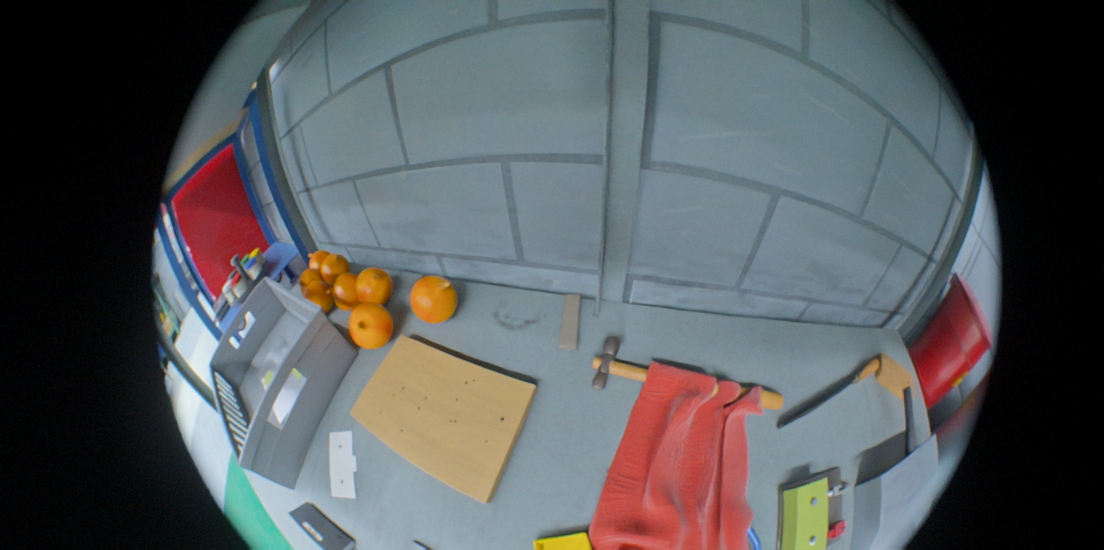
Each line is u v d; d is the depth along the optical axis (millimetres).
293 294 273
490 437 251
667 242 387
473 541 164
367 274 380
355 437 230
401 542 139
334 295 362
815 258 331
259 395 204
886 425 169
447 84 270
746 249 361
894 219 215
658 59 219
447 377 306
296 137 326
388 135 331
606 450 257
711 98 234
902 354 256
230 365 172
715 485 206
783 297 405
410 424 249
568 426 281
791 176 264
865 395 233
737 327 382
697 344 363
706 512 180
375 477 196
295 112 275
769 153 256
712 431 252
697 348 358
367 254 567
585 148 316
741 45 175
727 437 241
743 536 136
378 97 280
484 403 283
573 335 369
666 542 150
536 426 280
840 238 291
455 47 230
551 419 287
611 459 248
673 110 257
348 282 376
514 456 250
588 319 406
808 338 348
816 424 232
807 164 243
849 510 102
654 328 390
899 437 133
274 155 299
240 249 445
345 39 184
